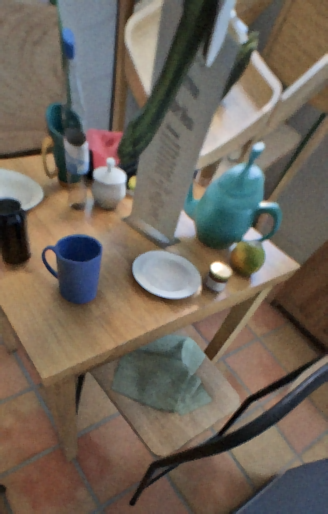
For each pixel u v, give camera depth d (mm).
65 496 1072
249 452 1205
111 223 648
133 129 412
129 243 617
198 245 638
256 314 1579
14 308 509
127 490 1101
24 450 1137
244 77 827
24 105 857
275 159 1396
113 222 651
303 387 364
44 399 1242
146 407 758
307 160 1606
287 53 1041
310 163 1599
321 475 788
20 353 1337
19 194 677
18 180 682
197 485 1128
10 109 848
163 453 705
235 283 589
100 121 2002
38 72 846
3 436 1156
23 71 837
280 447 1226
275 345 1489
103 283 553
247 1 961
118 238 622
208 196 557
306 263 1353
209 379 812
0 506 1037
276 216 551
